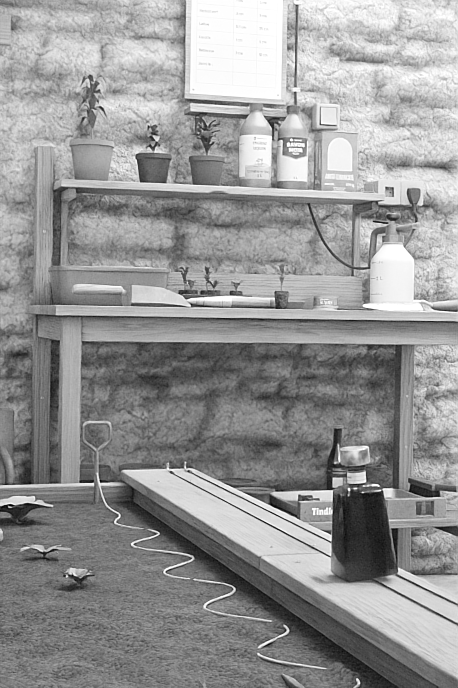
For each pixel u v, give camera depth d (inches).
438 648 55.15
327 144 140.34
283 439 146.44
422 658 53.91
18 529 97.38
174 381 142.76
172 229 141.98
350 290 146.04
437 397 152.64
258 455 146.24
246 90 142.75
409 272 141.54
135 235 140.50
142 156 134.43
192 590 77.54
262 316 121.73
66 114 138.51
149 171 134.55
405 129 149.58
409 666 55.05
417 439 151.86
